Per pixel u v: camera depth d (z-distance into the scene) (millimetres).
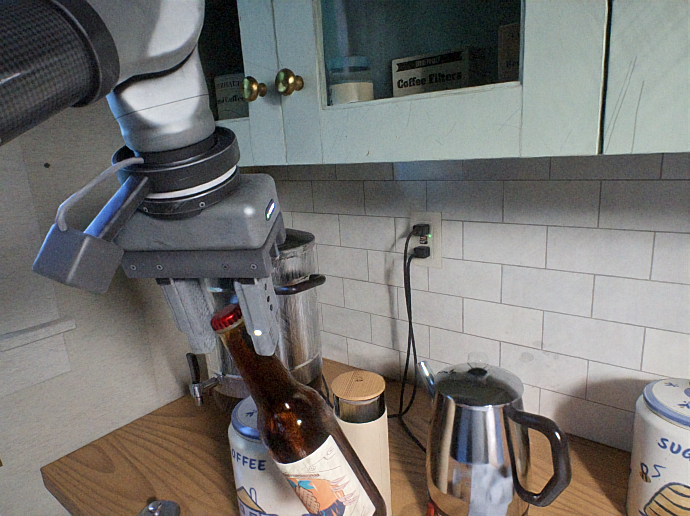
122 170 244
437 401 630
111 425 959
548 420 560
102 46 183
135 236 276
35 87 162
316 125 629
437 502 642
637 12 387
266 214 275
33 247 798
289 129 662
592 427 813
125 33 195
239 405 641
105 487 783
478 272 880
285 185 1149
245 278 296
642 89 397
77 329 887
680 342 701
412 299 990
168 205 252
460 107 500
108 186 904
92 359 915
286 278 792
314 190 1093
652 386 621
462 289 910
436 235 913
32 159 800
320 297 1163
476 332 912
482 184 836
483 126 489
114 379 954
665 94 388
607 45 417
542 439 832
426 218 918
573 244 763
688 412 558
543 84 444
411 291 986
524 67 451
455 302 926
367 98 802
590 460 772
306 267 828
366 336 1096
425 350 999
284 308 799
